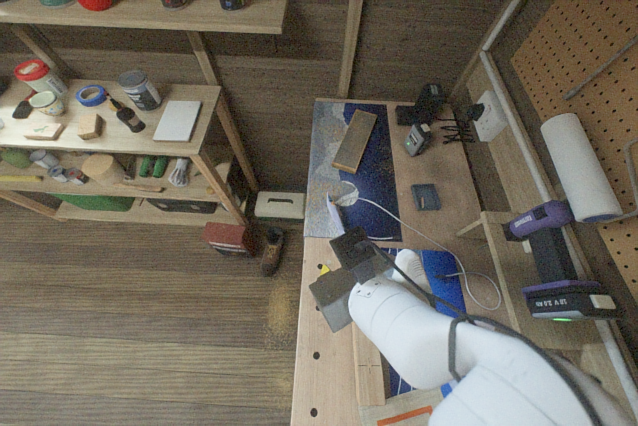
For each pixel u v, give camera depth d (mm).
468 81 912
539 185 576
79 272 1560
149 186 1242
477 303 677
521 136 642
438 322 193
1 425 1213
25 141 902
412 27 846
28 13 678
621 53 418
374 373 568
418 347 192
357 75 1021
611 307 396
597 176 433
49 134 898
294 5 807
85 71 1079
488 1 767
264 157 1576
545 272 489
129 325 1424
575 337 490
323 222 785
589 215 425
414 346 193
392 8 799
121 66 1046
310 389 584
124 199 1603
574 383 119
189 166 1346
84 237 1670
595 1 484
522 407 124
